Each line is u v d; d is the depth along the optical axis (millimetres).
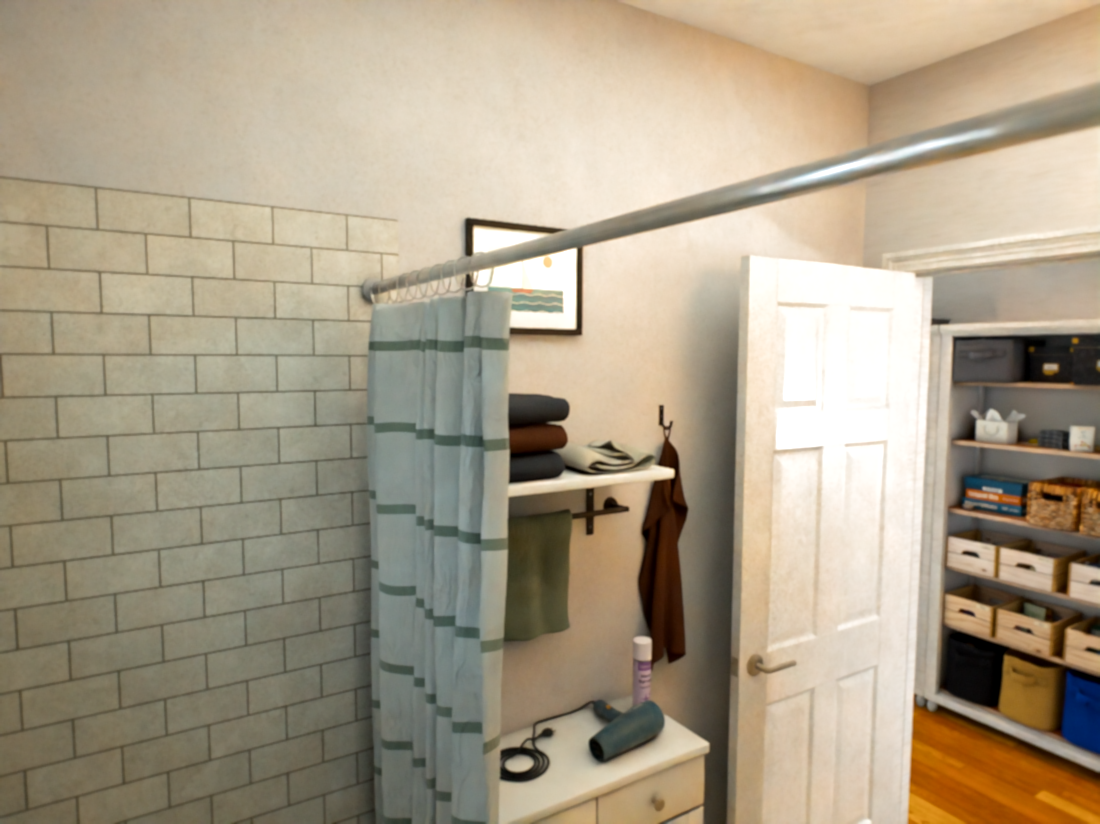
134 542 1348
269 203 1441
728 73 2081
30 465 1254
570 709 1937
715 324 2124
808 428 2090
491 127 1690
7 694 1260
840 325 2132
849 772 2318
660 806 1666
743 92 2119
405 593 1367
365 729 1619
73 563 1298
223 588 1438
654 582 2010
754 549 2008
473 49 1652
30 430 1251
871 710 2365
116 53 1286
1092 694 3030
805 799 2218
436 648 1220
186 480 1388
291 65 1445
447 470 1197
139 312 1326
